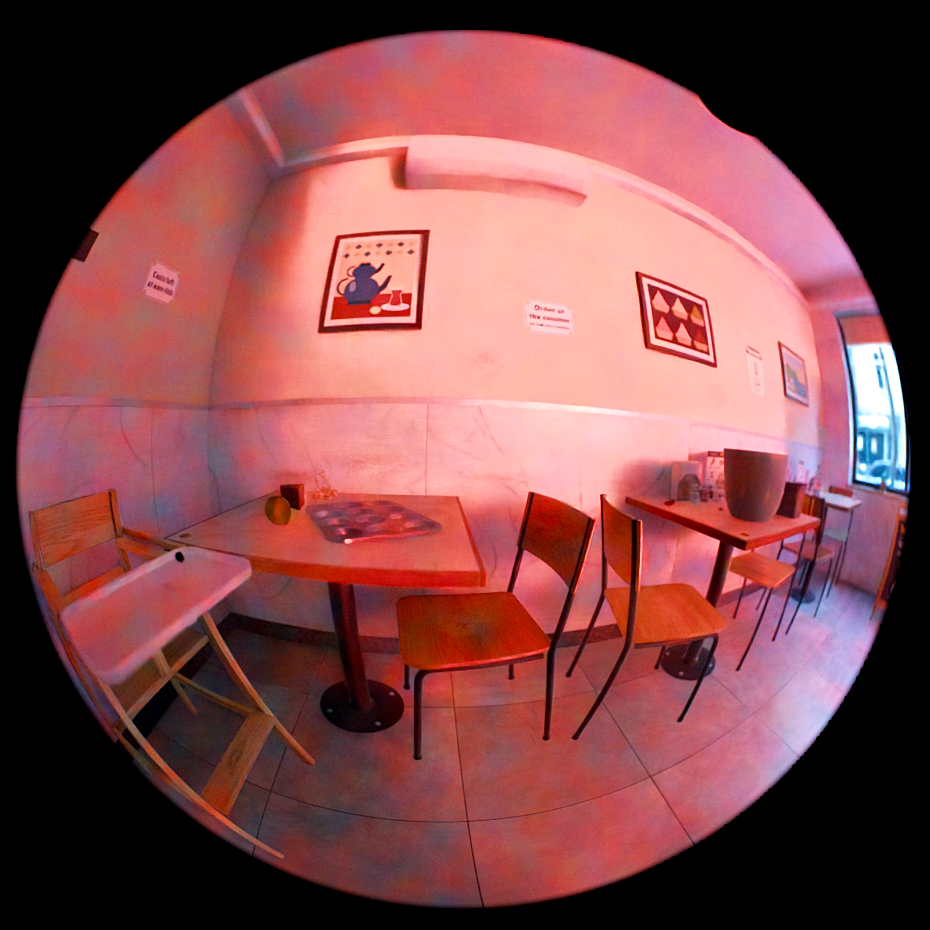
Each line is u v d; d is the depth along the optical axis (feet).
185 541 1.710
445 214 3.772
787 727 0.976
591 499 4.360
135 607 0.780
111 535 1.337
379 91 1.922
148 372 2.291
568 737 2.611
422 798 1.762
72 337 0.770
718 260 4.142
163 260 1.847
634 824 0.969
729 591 4.880
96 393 1.416
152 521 2.529
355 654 2.968
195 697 2.185
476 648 2.517
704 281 4.167
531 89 1.910
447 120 3.022
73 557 0.992
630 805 1.285
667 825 0.723
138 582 0.986
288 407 3.919
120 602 0.738
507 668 4.130
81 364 1.056
